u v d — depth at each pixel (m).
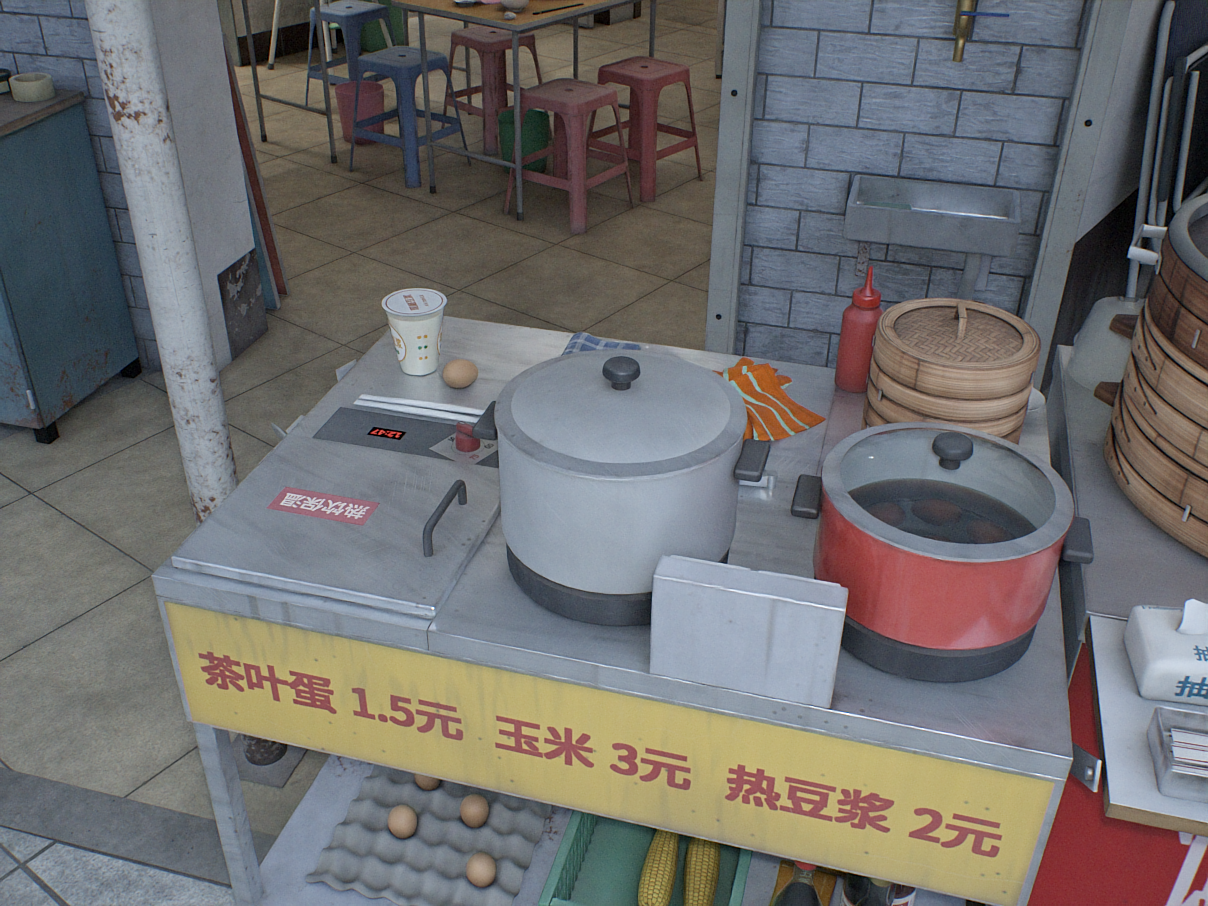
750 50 2.440
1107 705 1.216
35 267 2.907
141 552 2.675
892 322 1.561
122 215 3.152
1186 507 1.410
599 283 3.935
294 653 1.378
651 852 1.729
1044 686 1.235
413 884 1.717
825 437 1.651
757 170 2.621
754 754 1.262
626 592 1.258
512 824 1.811
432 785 1.852
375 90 5.181
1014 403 1.498
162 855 1.976
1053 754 1.156
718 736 1.263
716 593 1.165
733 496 1.289
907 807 1.242
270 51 6.100
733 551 1.427
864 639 1.231
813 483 1.294
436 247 4.180
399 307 1.736
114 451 3.032
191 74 3.052
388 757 1.430
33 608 2.508
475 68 6.216
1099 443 1.644
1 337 2.885
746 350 2.857
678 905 1.701
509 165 4.318
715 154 5.069
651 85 4.416
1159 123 3.061
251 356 3.476
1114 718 1.201
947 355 1.486
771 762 1.261
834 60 2.457
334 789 1.881
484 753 1.379
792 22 2.441
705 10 7.439
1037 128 2.418
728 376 1.767
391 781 1.873
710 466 1.215
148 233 1.594
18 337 2.893
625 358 1.271
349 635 1.339
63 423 3.146
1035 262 2.527
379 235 4.269
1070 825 1.509
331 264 4.046
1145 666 1.213
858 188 2.541
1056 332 3.228
